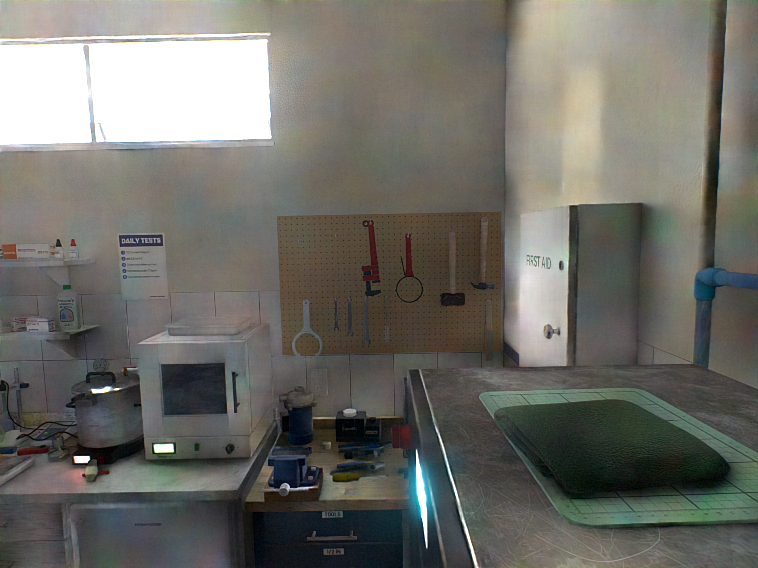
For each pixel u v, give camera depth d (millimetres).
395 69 2075
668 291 921
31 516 1658
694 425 520
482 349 2174
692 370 736
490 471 435
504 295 2174
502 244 2152
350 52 2068
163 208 2139
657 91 944
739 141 731
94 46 2098
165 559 1660
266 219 2143
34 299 2182
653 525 348
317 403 2229
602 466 396
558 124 1473
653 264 969
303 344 2174
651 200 972
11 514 1657
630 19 1041
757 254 701
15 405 2234
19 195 2135
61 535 1665
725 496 380
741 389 644
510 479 420
